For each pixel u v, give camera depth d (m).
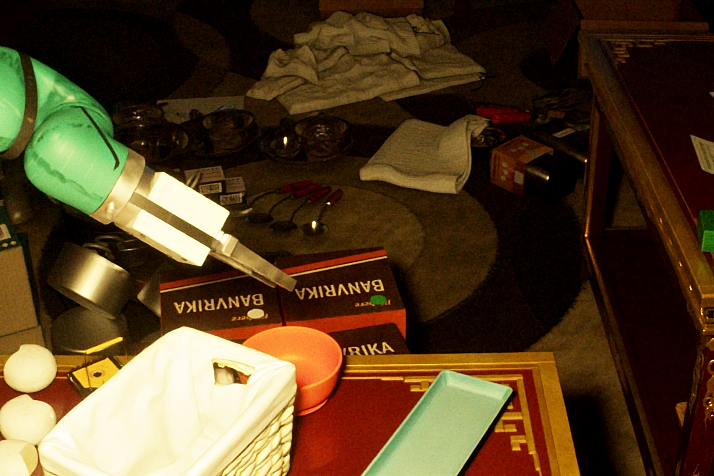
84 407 1.059
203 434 1.195
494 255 2.718
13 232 2.100
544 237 2.789
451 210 2.919
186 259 1.092
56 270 2.232
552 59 3.714
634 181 2.024
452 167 3.078
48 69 1.069
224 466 1.025
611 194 2.980
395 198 2.981
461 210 2.918
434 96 3.576
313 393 1.242
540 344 2.393
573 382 2.274
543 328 2.445
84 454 1.040
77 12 4.435
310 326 1.737
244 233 2.835
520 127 3.361
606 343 2.389
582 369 2.311
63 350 2.252
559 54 3.660
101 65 3.896
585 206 2.528
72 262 2.218
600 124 2.411
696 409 1.621
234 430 1.030
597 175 2.474
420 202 2.960
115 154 1.045
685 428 1.675
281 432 1.137
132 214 1.065
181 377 1.162
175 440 1.177
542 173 2.914
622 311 2.301
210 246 1.095
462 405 1.270
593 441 2.110
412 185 3.008
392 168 3.041
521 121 3.274
